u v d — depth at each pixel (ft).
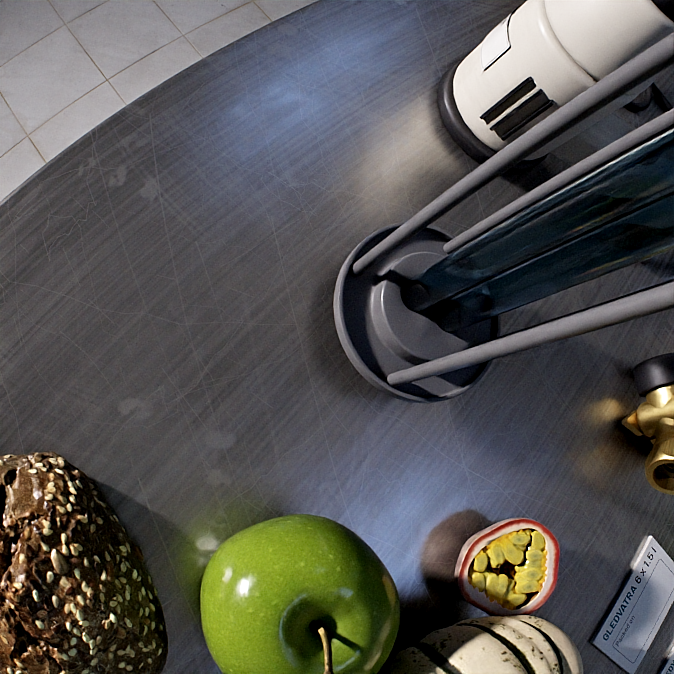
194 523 0.733
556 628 0.804
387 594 0.645
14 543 0.496
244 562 0.581
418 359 0.849
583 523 1.105
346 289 0.839
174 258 0.784
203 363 0.784
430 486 0.944
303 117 0.937
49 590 0.498
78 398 0.673
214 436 0.774
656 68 0.376
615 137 1.074
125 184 0.754
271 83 0.913
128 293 0.738
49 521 0.530
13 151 2.660
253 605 0.551
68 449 0.652
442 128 1.095
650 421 1.167
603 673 1.069
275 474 0.812
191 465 0.748
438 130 1.089
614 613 1.098
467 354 0.665
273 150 0.898
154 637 0.600
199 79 0.841
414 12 1.118
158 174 0.785
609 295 1.258
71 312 0.685
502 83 0.950
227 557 0.596
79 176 0.713
